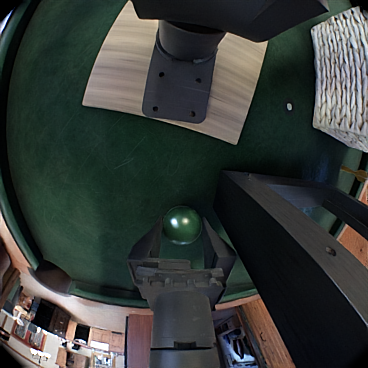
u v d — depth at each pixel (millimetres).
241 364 1703
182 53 97
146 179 191
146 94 126
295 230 79
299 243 67
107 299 252
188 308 89
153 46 110
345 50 64
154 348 61
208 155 192
